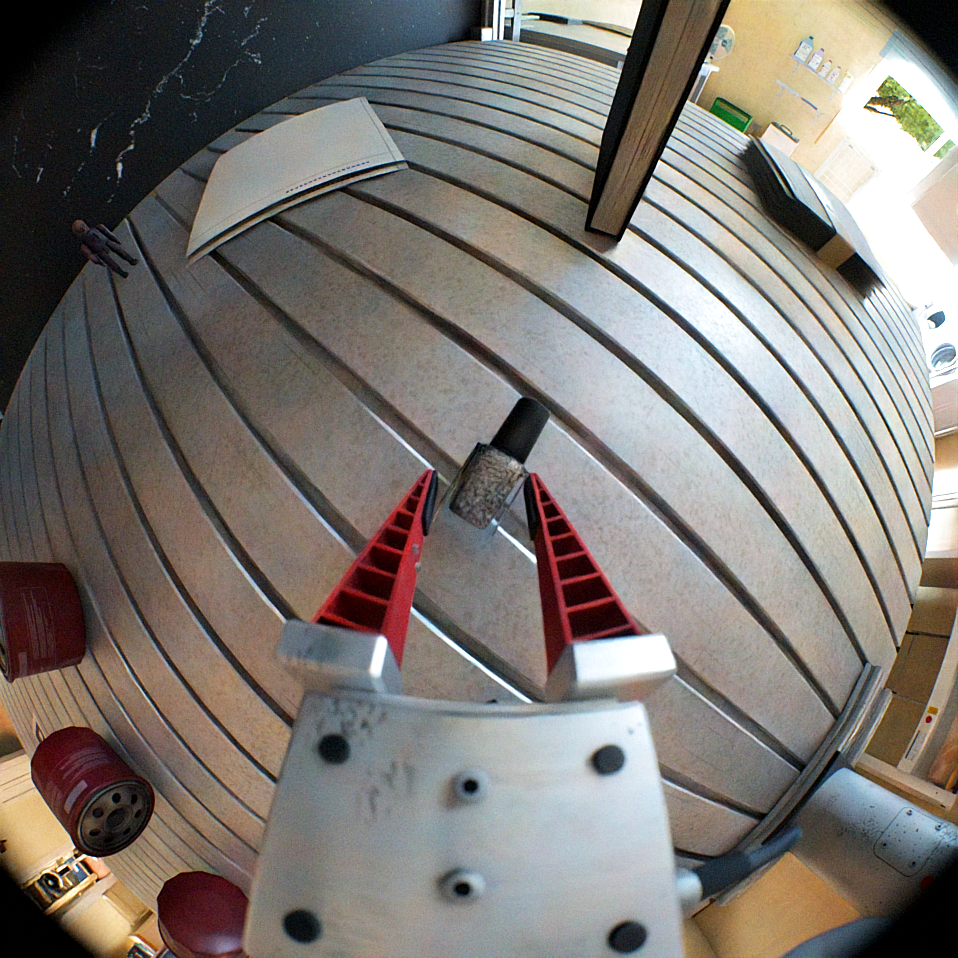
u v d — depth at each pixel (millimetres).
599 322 169
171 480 151
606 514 151
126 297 181
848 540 147
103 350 170
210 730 123
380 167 194
